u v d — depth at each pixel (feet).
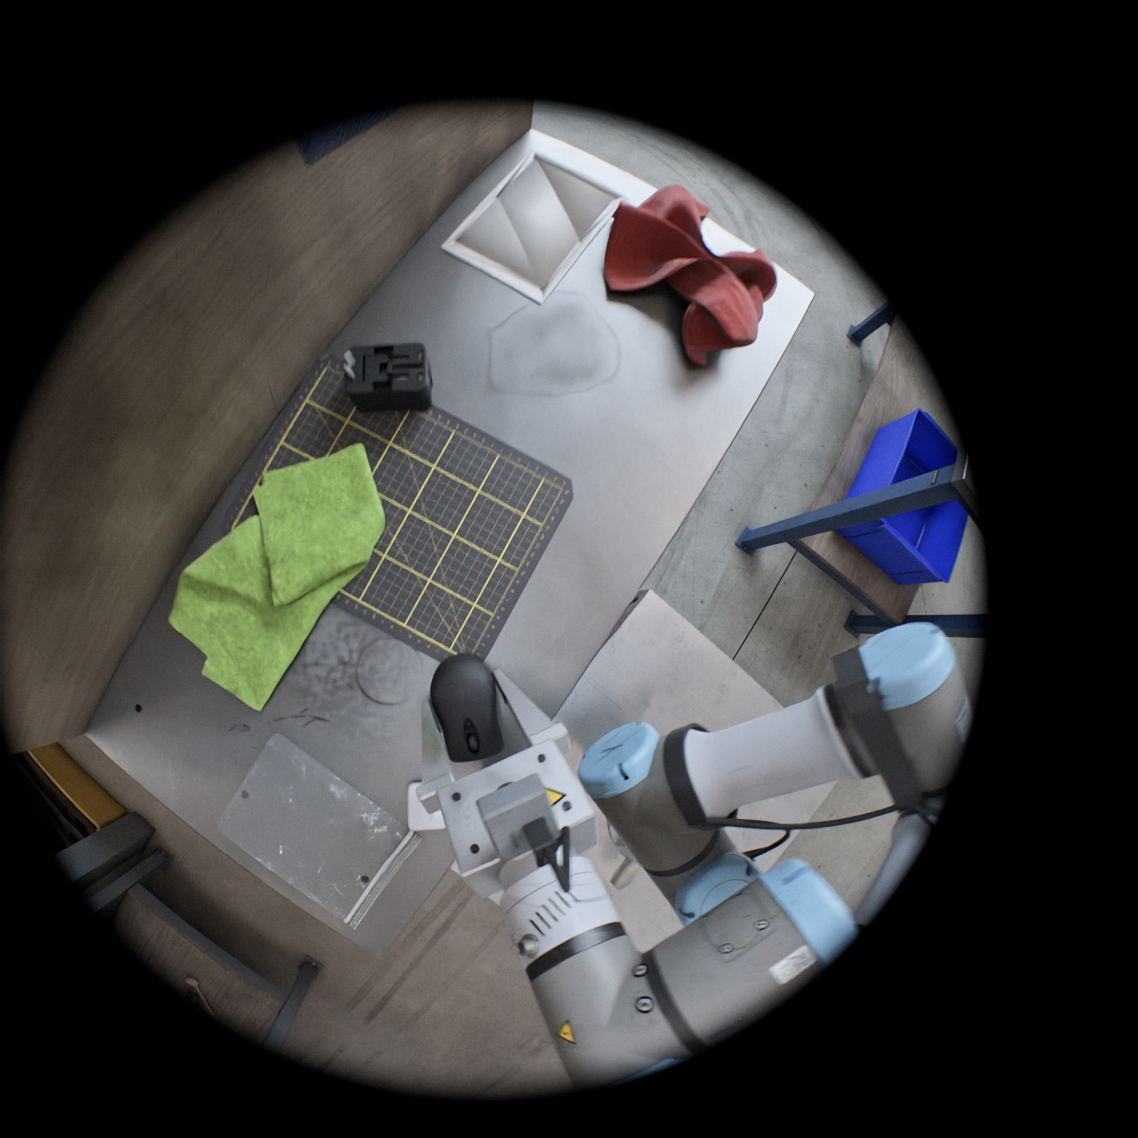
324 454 1.392
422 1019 4.179
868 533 3.340
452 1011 4.183
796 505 4.373
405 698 1.374
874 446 3.572
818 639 4.323
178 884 4.231
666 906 1.838
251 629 1.365
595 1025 0.589
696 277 1.322
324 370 1.402
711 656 1.878
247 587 1.338
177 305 0.843
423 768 1.103
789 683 4.307
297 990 3.754
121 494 1.020
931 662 0.754
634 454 1.402
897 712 0.804
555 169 1.438
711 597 4.339
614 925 0.730
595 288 1.423
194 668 1.378
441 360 1.413
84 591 1.073
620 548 1.391
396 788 1.364
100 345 0.736
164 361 0.907
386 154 1.025
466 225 1.427
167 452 1.082
